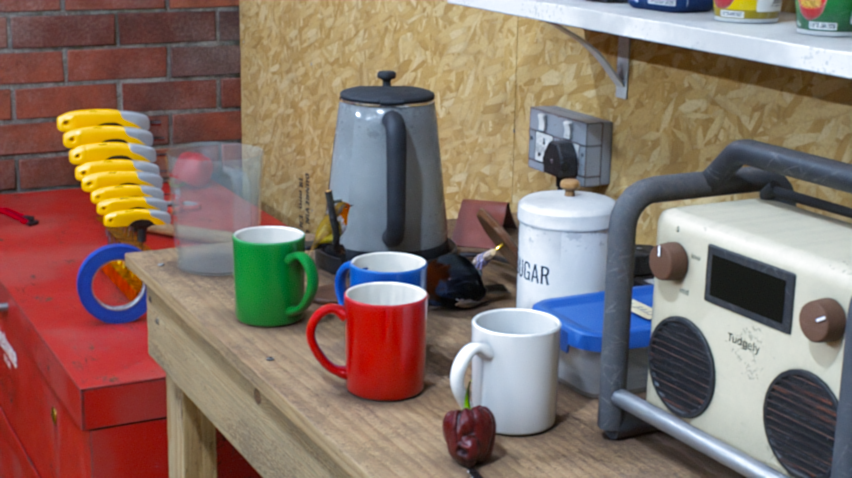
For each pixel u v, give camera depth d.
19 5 2.931
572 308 1.398
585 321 1.358
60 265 2.447
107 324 2.137
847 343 0.968
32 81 2.978
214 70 3.150
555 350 1.242
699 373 1.158
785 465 1.075
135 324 2.139
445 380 1.382
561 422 1.281
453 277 1.571
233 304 1.611
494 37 2.135
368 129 1.695
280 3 2.918
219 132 3.192
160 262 1.777
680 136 1.745
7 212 2.787
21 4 2.933
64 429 2.052
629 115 1.838
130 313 2.143
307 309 1.597
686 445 1.235
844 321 1.006
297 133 2.905
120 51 3.049
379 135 1.693
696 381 1.160
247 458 1.497
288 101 2.933
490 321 1.286
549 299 1.412
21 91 2.974
